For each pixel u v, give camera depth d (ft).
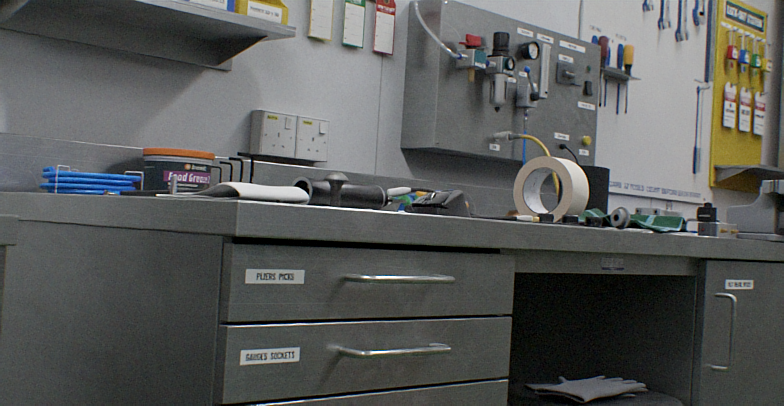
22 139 5.104
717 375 6.411
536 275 7.136
